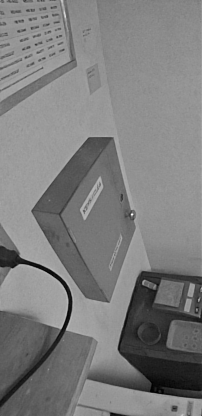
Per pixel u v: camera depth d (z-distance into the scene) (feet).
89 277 1.979
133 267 3.705
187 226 3.842
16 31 1.236
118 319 3.061
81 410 1.548
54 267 1.814
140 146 3.095
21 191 1.468
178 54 2.413
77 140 2.153
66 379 0.960
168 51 2.402
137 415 1.551
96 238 2.035
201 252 4.186
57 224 1.600
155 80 2.595
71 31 1.763
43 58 1.528
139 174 3.351
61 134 1.902
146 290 3.605
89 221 1.920
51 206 1.595
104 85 2.569
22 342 1.075
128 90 2.683
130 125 2.937
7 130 1.308
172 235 4.002
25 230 1.501
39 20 1.407
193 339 2.996
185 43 2.341
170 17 2.196
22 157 1.466
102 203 2.145
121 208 2.572
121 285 3.223
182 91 2.643
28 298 1.469
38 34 1.427
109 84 2.654
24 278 1.453
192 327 3.139
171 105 2.748
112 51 2.431
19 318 1.176
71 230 1.660
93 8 2.085
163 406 1.600
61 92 1.837
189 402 1.624
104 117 2.646
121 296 3.207
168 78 2.571
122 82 2.632
